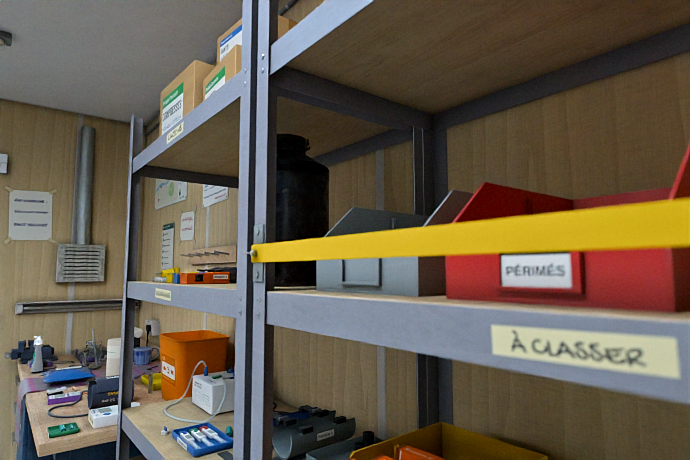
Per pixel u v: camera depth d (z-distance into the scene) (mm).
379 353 1119
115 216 2936
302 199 920
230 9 1720
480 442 786
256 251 694
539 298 401
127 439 1402
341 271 638
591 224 306
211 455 1038
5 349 2530
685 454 623
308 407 1189
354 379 1194
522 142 846
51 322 2675
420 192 1019
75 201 2797
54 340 2677
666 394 276
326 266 675
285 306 640
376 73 806
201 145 1263
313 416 1119
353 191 1243
